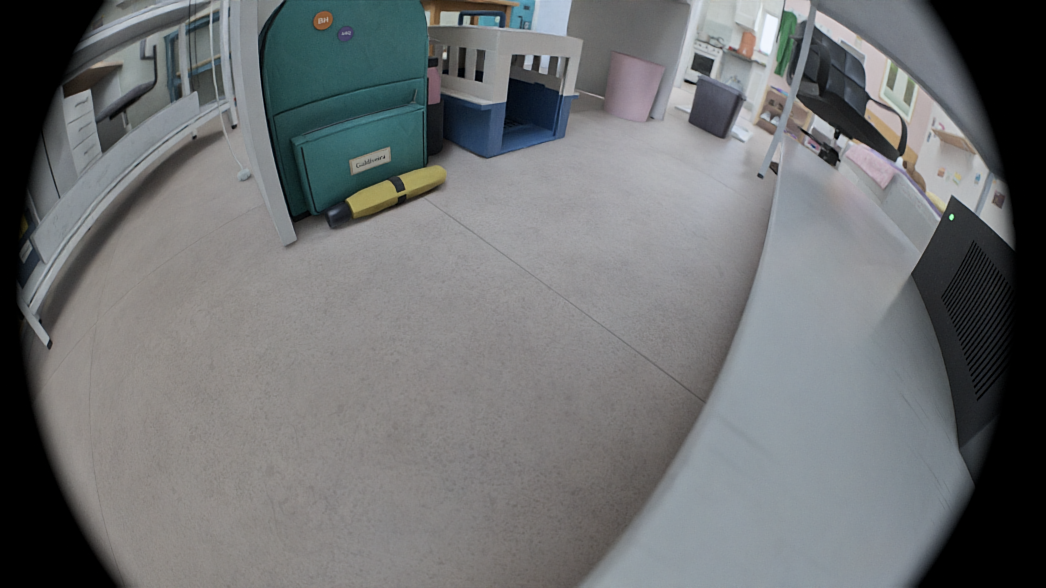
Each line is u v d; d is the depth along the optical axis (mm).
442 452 276
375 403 300
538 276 460
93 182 249
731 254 579
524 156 754
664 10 970
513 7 1682
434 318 387
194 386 250
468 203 574
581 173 724
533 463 279
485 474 267
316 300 380
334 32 334
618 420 319
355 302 387
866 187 1138
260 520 181
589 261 498
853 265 192
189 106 625
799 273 157
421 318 385
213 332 310
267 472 219
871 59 1056
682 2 888
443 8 1080
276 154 390
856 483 60
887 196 826
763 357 107
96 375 163
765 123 2480
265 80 303
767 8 2749
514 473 271
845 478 63
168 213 480
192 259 391
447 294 417
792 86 744
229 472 201
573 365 363
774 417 87
